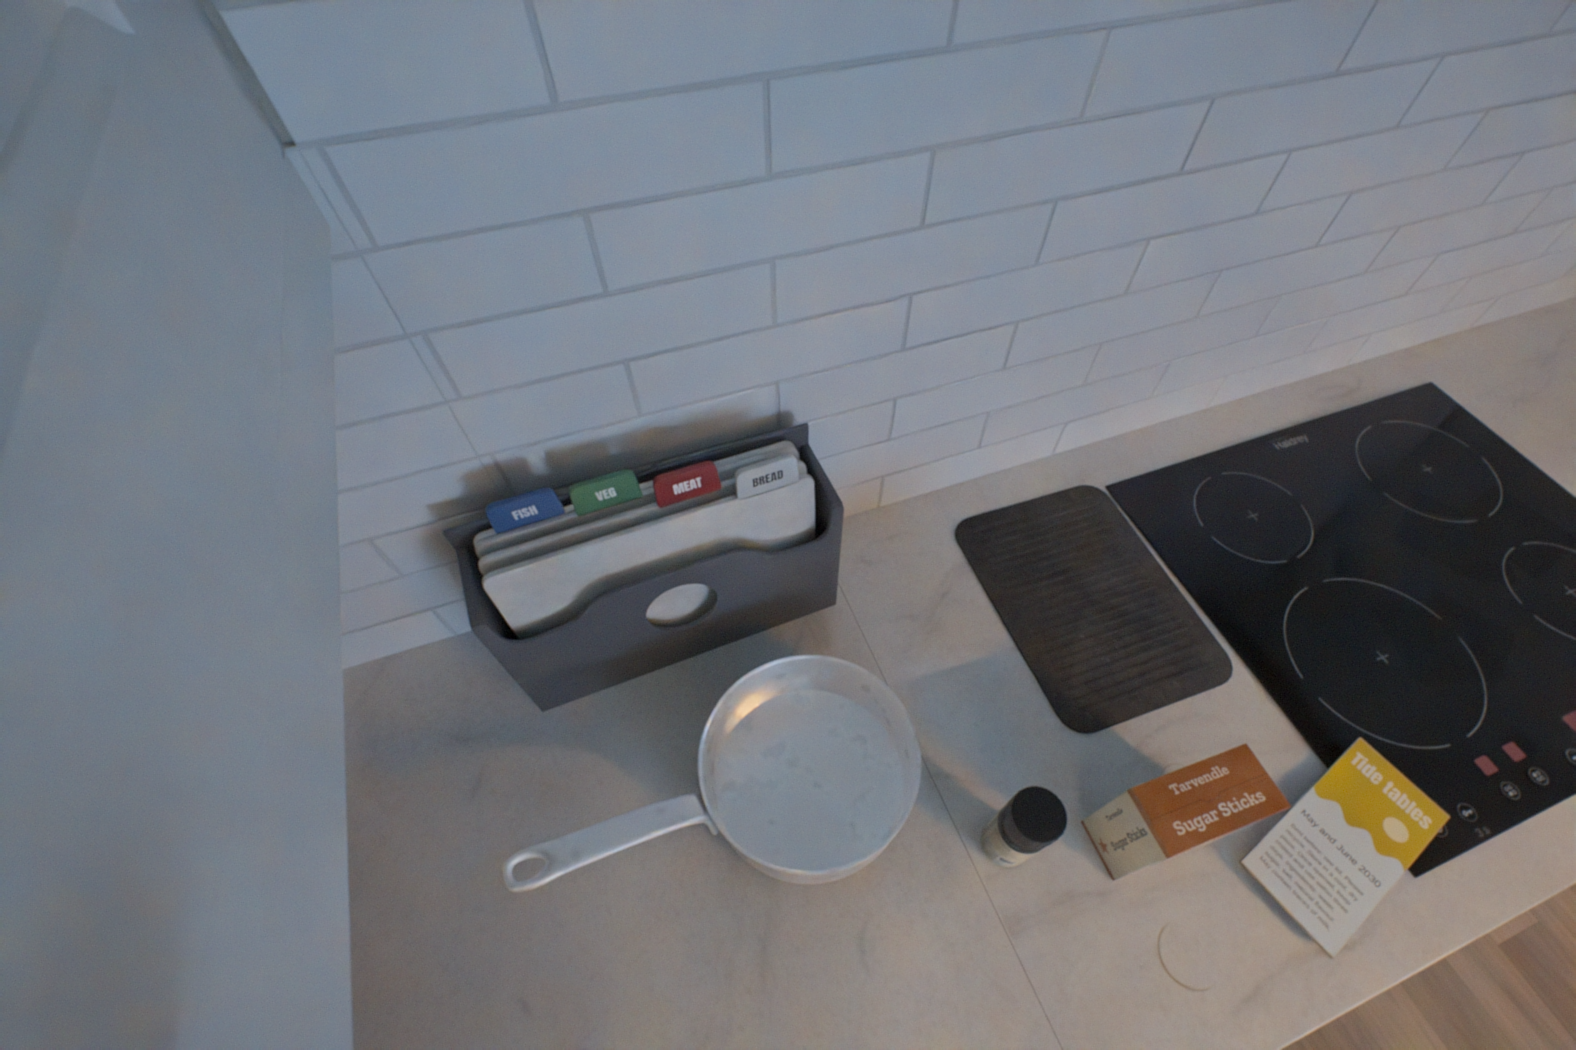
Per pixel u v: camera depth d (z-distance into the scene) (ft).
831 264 1.811
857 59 1.436
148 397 0.614
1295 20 1.738
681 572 2.012
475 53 1.197
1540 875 2.122
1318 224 2.422
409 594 2.224
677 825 1.856
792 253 1.747
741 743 2.276
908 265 1.906
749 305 1.818
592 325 1.696
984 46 1.509
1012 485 2.927
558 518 1.934
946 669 2.457
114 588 0.507
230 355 0.776
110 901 0.426
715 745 2.182
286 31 1.089
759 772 2.227
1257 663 2.478
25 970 0.366
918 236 1.842
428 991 1.898
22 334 0.509
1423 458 3.040
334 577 0.882
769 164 1.544
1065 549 2.734
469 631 2.499
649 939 1.977
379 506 1.898
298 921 0.609
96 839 0.430
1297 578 2.681
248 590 0.669
